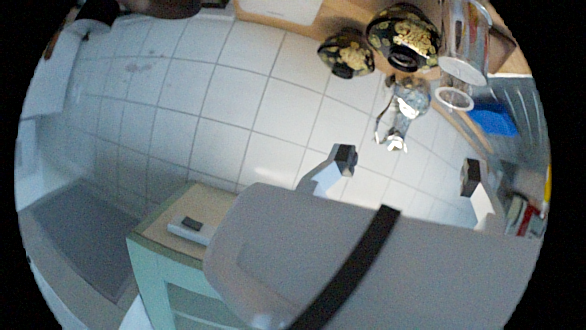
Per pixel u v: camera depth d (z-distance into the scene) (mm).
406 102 285
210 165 480
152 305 246
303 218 90
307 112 459
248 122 457
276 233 93
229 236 105
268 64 418
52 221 195
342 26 297
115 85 380
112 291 206
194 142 460
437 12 118
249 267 91
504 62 75
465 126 411
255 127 462
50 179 426
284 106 451
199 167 479
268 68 421
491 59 94
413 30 133
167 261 212
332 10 251
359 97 453
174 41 371
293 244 85
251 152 478
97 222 340
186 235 261
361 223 74
